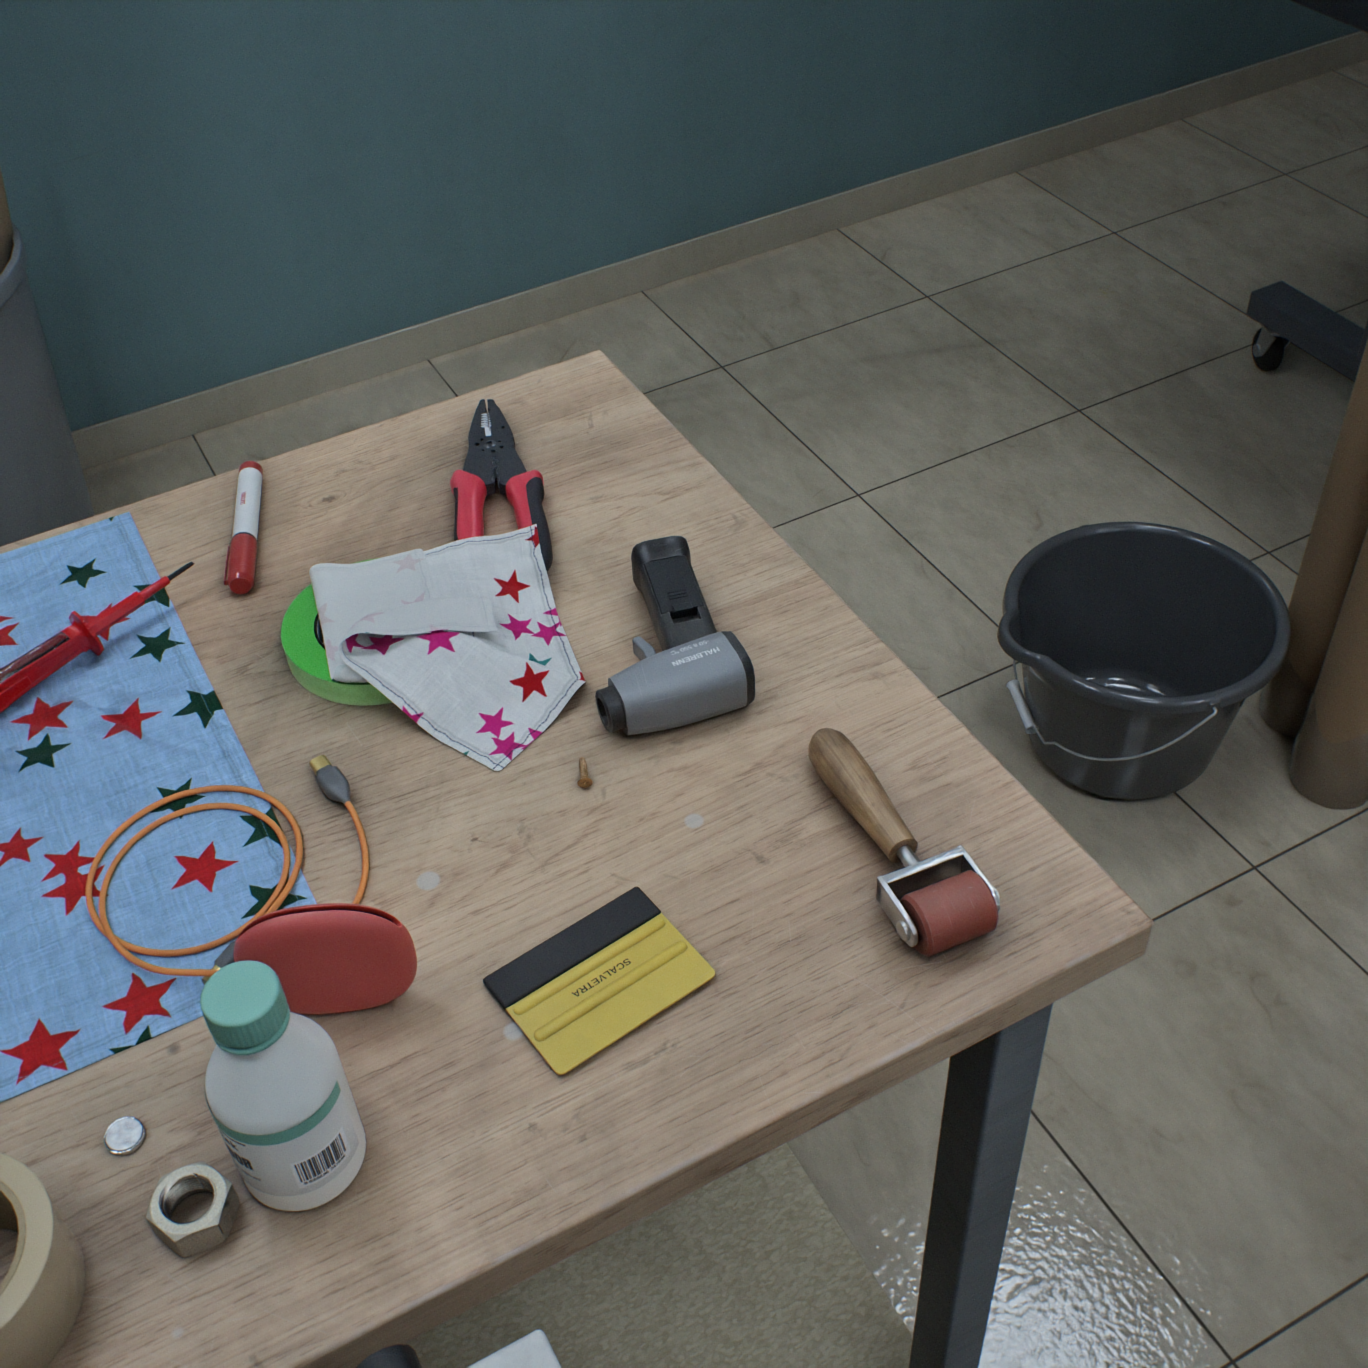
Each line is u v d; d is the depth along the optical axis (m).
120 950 0.848
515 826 0.909
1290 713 2.094
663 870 0.879
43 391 2.249
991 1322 1.569
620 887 0.872
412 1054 0.801
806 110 3.000
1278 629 1.923
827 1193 1.678
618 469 1.156
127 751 0.968
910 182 3.217
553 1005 0.812
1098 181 3.290
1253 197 3.205
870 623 2.330
